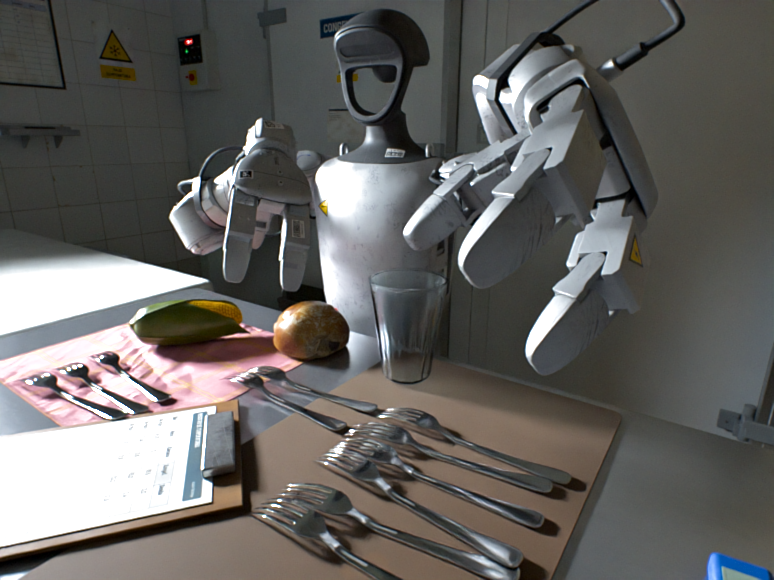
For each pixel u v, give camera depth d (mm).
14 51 2242
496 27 1784
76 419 488
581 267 214
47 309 851
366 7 1963
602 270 205
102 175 2652
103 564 319
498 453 430
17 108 2294
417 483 396
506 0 1742
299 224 514
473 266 178
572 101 201
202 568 317
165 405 515
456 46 1844
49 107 2398
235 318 671
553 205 187
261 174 520
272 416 497
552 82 223
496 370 2130
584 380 1911
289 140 585
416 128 1963
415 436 460
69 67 2439
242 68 2582
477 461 424
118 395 528
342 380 572
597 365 1867
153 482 389
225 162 2846
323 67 2158
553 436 461
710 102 1476
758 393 1585
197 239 670
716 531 353
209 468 392
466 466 413
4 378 571
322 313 630
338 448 431
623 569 321
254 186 505
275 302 2889
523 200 178
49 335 699
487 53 1825
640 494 389
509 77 320
